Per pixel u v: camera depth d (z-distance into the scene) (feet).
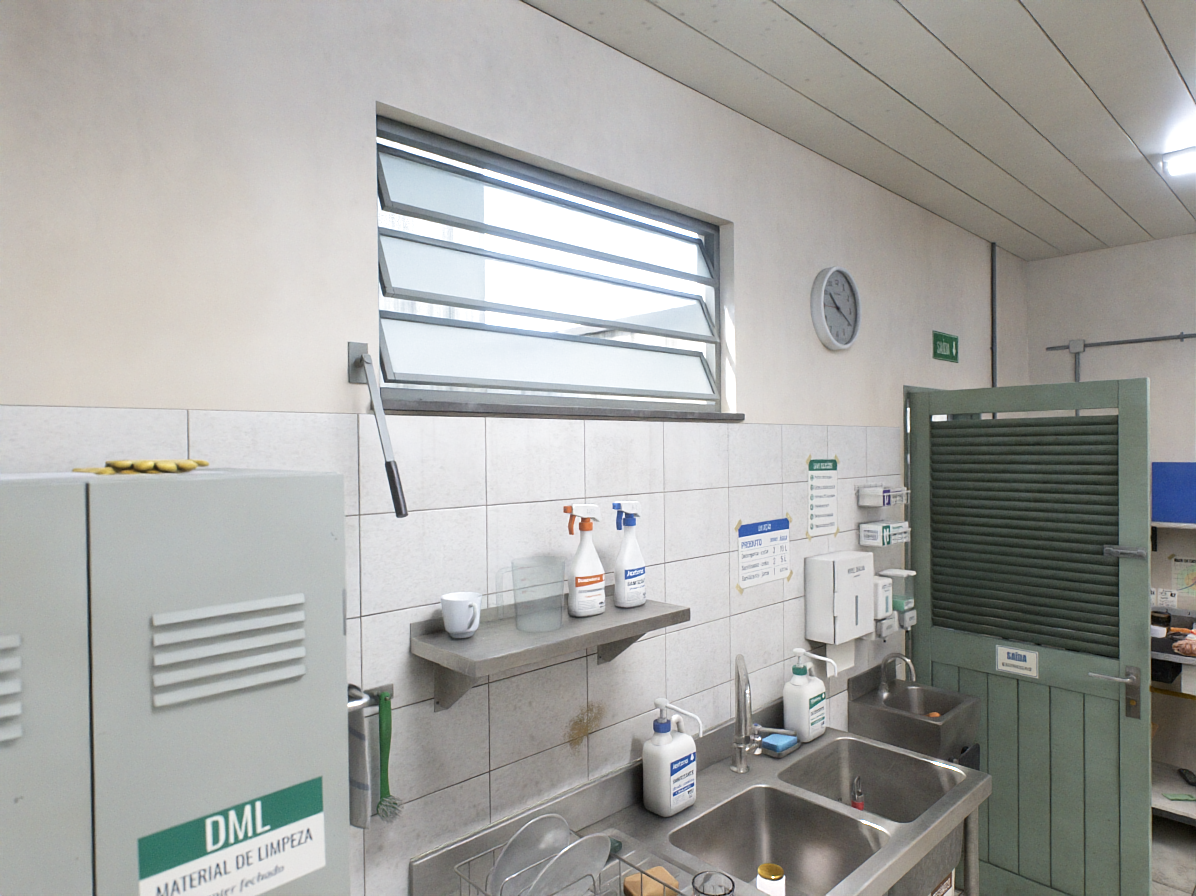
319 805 3.011
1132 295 12.781
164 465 3.079
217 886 2.744
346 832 3.092
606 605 5.892
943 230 11.233
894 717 8.673
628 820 6.102
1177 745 12.418
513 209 5.905
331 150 4.619
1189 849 10.863
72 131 3.698
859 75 6.852
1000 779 9.518
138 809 2.570
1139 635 8.356
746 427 7.643
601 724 6.199
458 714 5.228
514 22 5.608
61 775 2.419
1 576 2.314
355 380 4.713
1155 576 12.604
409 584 4.963
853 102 7.390
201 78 4.106
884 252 9.870
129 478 2.615
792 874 6.501
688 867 5.412
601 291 6.625
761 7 5.771
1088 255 13.246
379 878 4.811
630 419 6.482
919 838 5.781
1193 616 11.747
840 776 7.740
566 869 4.635
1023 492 9.321
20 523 2.346
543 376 6.028
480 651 4.596
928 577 10.157
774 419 8.046
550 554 5.816
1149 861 8.323
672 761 6.132
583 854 4.684
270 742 2.878
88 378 3.743
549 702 5.807
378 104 4.884
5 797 2.320
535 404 5.975
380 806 4.650
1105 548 8.542
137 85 3.893
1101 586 8.644
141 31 3.906
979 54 6.505
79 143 3.718
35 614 2.373
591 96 6.161
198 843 2.700
